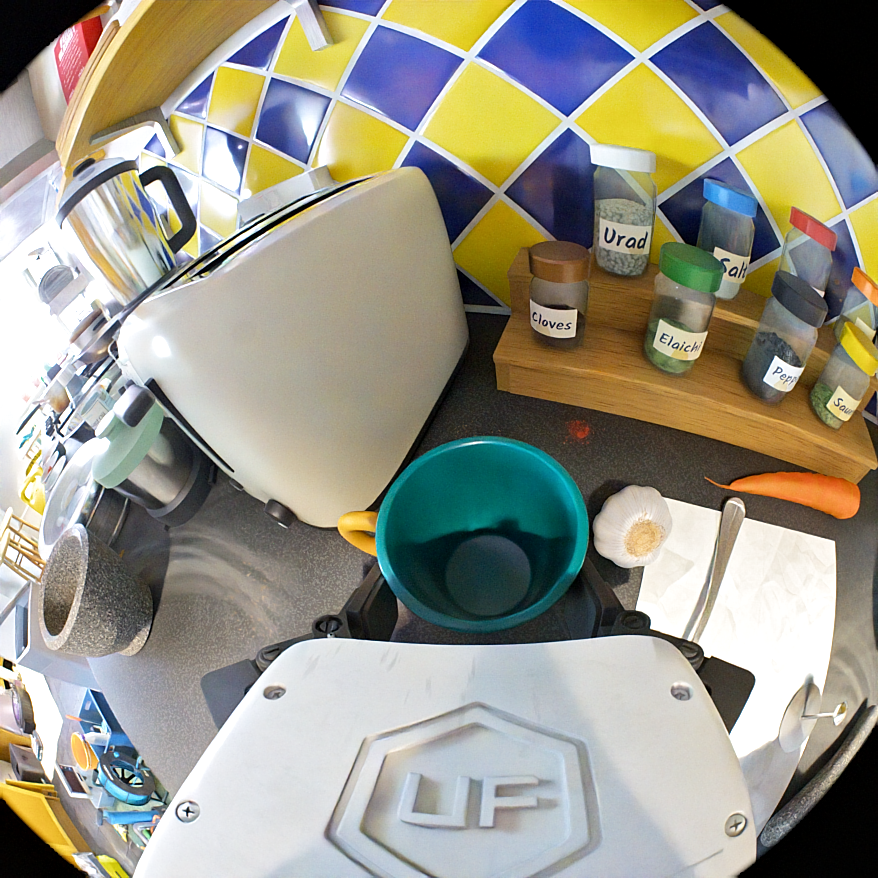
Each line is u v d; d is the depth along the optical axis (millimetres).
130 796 401
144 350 127
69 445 560
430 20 109
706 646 123
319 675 58
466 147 221
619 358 222
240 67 166
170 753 141
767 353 137
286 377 144
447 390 296
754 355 151
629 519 152
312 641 70
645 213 164
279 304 128
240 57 152
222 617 218
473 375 311
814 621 84
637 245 180
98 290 842
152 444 240
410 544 161
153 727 156
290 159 285
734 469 182
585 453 232
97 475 210
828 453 123
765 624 109
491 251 308
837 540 102
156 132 241
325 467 187
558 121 166
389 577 123
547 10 69
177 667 194
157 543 282
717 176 125
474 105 181
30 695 802
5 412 1454
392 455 235
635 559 151
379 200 161
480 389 298
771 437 162
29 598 625
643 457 216
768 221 118
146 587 242
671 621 143
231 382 129
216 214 392
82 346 770
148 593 238
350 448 195
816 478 123
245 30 117
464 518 196
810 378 141
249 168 305
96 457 228
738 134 78
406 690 53
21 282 1307
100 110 108
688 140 116
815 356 126
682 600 148
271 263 120
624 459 220
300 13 98
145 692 179
